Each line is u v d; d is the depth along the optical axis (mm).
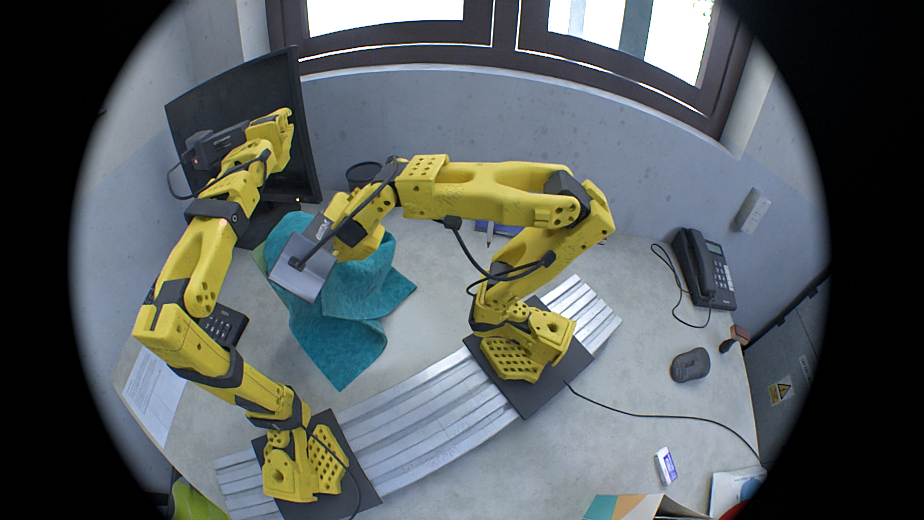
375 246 272
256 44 407
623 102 395
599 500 223
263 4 345
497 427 291
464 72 418
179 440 229
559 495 252
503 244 551
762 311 643
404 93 466
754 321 702
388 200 202
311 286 190
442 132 520
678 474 228
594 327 381
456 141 530
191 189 508
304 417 252
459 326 430
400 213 609
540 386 320
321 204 634
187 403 281
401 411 303
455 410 306
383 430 285
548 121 457
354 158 598
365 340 403
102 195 234
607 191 533
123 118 233
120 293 317
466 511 246
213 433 263
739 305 662
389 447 271
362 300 399
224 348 144
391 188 203
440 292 472
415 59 488
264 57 278
